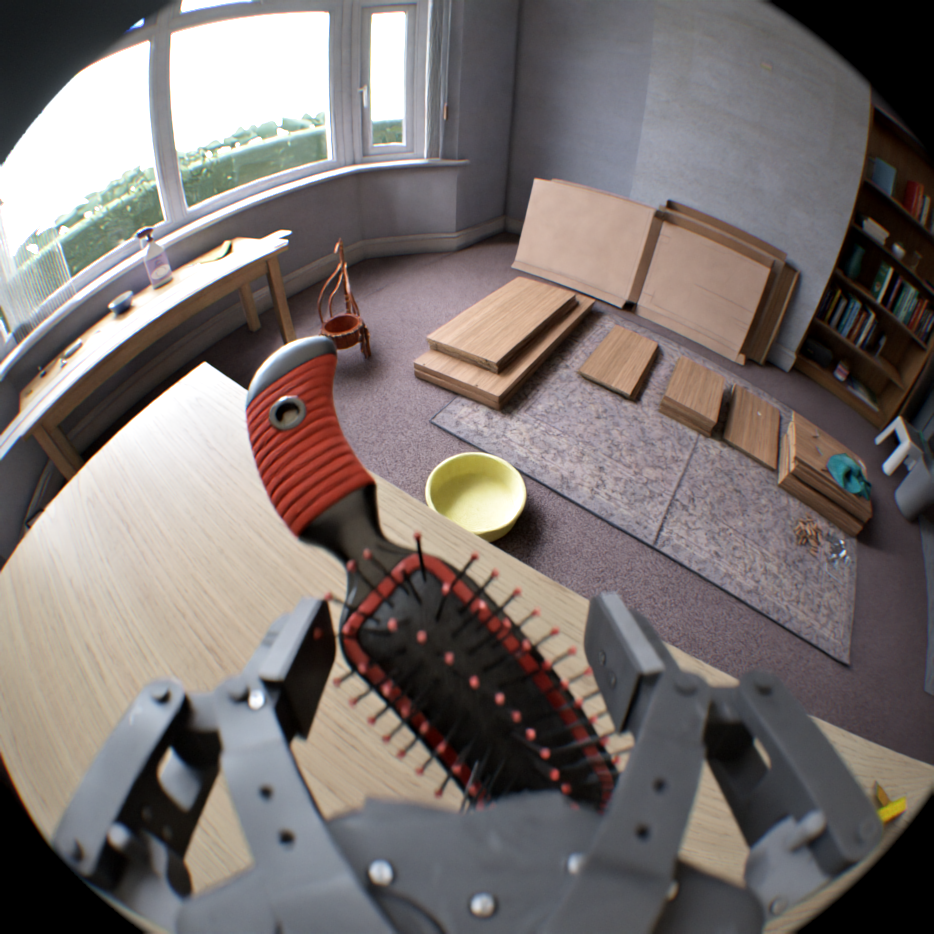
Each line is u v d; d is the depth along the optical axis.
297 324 1.692
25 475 0.840
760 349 1.655
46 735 0.149
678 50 0.860
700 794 0.192
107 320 0.984
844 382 1.606
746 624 0.892
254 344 1.598
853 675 0.734
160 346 1.375
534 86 1.650
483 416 1.322
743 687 0.063
